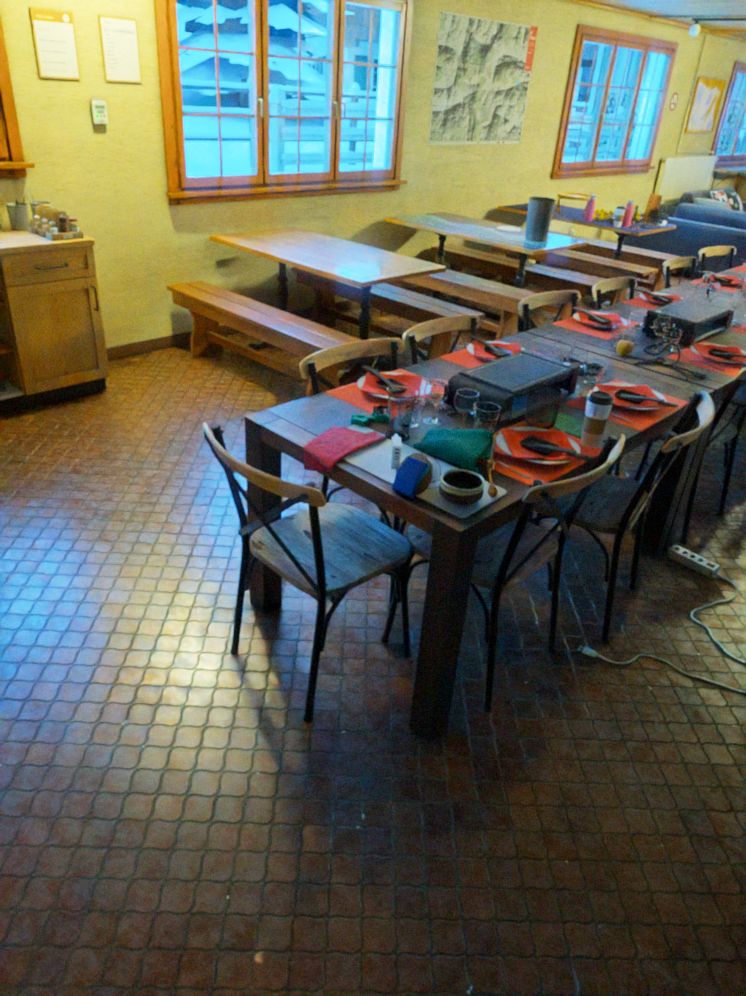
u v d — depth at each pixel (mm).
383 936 1691
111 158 4345
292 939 1674
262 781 2041
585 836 1952
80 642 2483
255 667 2430
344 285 5229
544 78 6921
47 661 2396
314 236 5165
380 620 2682
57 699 2256
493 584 2151
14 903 1705
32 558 2882
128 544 3006
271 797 1999
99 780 2011
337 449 2148
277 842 1881
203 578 2839
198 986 1575
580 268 6590
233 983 1584
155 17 4195
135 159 4450
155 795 1980
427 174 6307
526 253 5252
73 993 1548
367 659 2499
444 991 1597
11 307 3772
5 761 2046
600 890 1823
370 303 5105
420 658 2089
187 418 4122
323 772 2080
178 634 2548
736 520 3494
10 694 2261
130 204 4539
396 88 5640
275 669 2427
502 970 1643
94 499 3299
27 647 2446
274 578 2634
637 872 1871
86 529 3085
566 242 5575
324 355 2666
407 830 1935
